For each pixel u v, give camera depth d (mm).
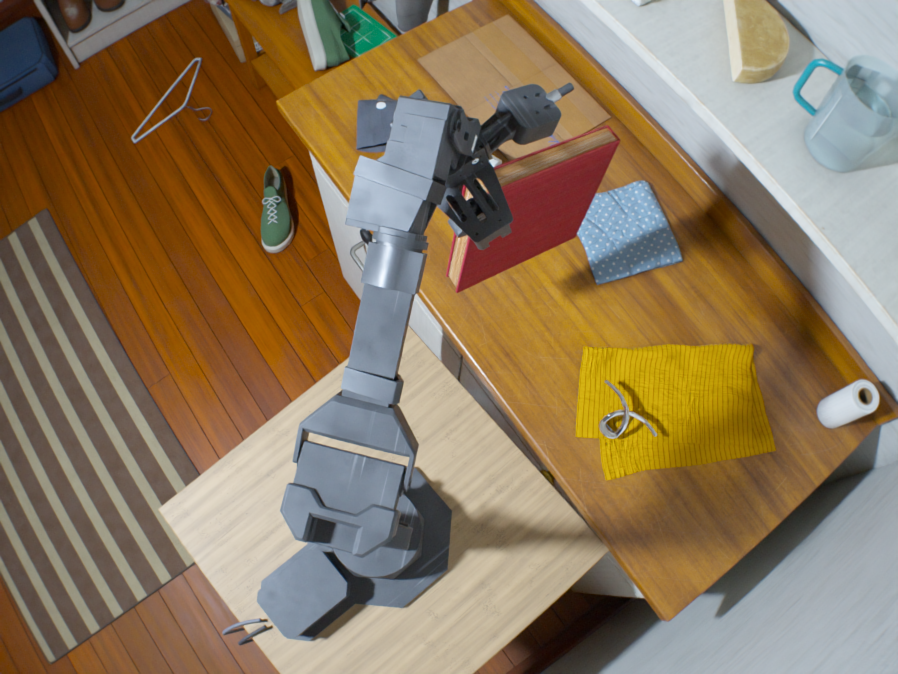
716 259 1108
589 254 1098
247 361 1929
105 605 1690
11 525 1746
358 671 931
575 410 1020
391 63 1225
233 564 976
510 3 1257
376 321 571
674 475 990
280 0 1733
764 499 979
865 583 734
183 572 1733
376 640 946
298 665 931
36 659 1632
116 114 2208
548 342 1054
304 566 927
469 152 597
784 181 684
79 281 1995
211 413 1878
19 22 2222
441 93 1204
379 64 1224
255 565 976
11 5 2226
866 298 653
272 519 999
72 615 1675
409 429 597
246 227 2068
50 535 1744
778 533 1215
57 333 1940
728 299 1085
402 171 544
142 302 1982
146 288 1996
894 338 644
